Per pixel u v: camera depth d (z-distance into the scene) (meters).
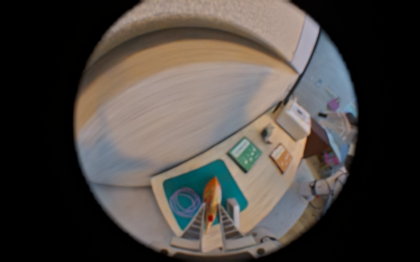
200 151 0.305
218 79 0.106
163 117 0.099
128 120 0.064
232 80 0.122
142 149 0.110
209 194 0.114
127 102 0.052
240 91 0.159
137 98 0.058
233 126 0.303
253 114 0.352
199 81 0.093
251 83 0.158
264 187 0.211
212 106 0.146
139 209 0.129
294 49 0.087
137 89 0.053
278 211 0.189
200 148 0.278
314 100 0.820
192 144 0.216
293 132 0.334
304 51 0.119
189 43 0.051
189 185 0.221
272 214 0.187
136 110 0.065
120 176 0.101
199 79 0.091
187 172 0.253
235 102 0.181
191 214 0.148
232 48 0.075
